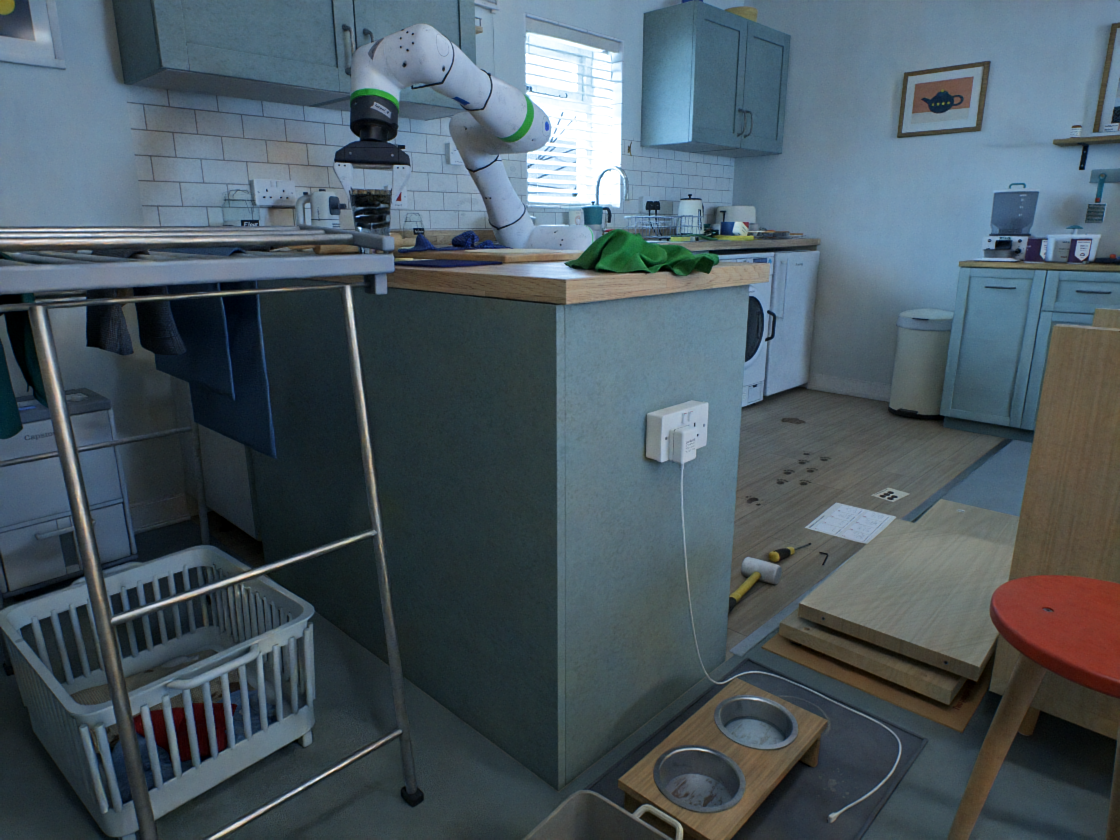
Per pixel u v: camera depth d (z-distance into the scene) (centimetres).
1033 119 343.7
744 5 432.1
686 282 125.5
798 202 431.6
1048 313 316.0
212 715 122.2
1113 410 118.6
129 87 216.6
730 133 389.3
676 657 150.8
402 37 147.3
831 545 228.1
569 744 128.8
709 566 154.0
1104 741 141.2
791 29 415.3
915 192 385.7
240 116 240.5
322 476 171.7
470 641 139.9
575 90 380.1
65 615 188.3
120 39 210.6
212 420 160.5
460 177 308.3
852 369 427.7
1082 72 327.7
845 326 425.8
